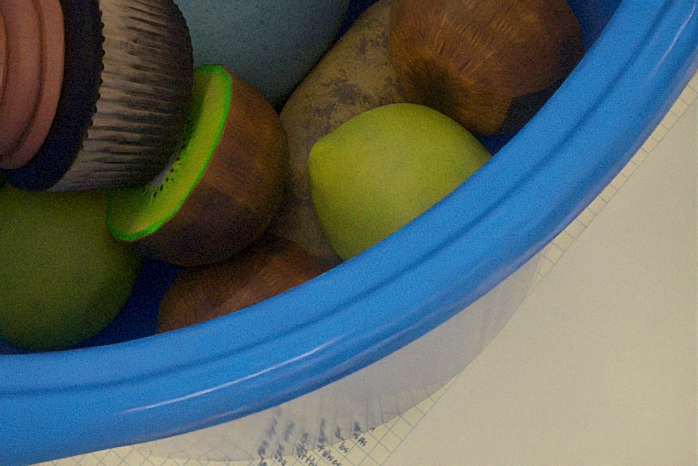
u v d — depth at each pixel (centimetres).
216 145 48.0
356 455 55.2
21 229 51.3
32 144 47.2
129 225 50.0
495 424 55.1
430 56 49.6
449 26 49.1
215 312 50.4
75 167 47.7
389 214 48.4
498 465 54.9
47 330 52.2
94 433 28.9
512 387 55.3
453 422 55.2
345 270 29.3
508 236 28.9
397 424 55.3
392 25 50.8
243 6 51.7
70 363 29.2
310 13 52.9
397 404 52.0
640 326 55.4
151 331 55.7
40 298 51.5
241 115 48.6
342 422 50.0
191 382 28.7
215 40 51.6
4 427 28.9
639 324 55.4
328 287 29.2
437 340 44.3
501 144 56.1
